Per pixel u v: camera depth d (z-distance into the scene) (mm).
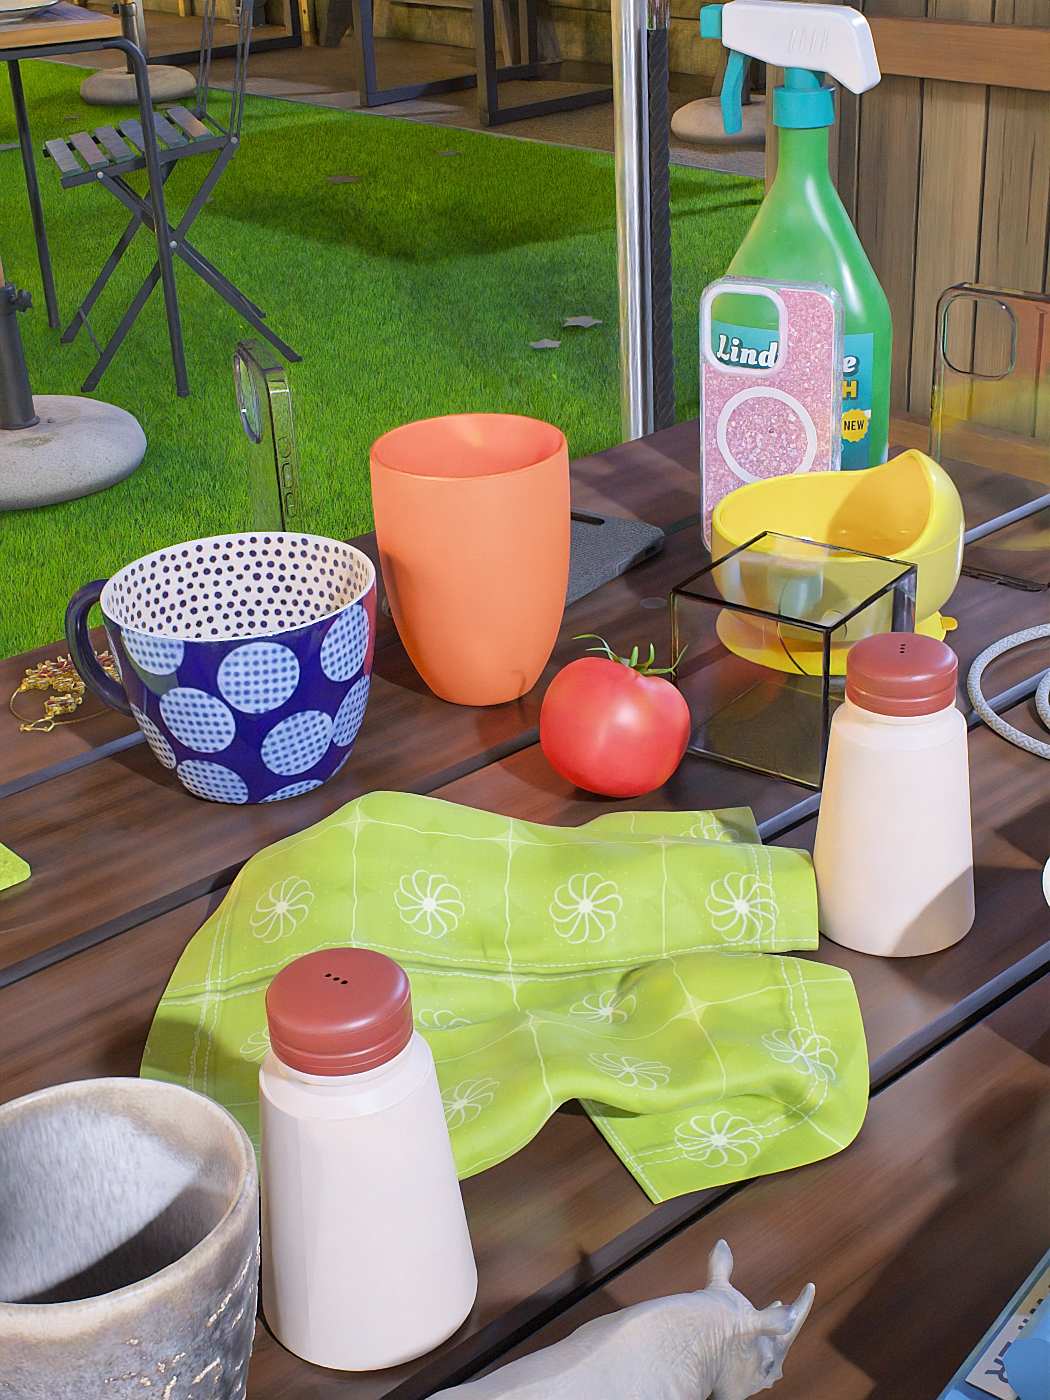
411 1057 507
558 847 710
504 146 6169
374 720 872
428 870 696
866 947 685
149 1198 507
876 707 655
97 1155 503
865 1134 600
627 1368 448
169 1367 444
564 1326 533
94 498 3377
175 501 3357
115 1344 432
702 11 1023
